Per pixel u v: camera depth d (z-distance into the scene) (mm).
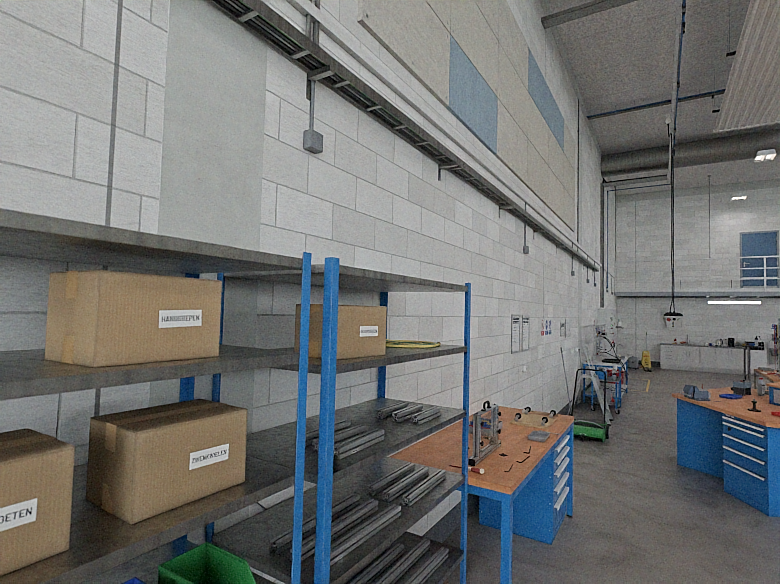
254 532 1709
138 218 1460
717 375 14340
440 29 3391
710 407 4834
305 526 1686
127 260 1187
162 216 1528
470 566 3154
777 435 4113
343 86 2317
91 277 904
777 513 4079
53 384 762
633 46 7832
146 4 1486
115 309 917
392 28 2783
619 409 8660
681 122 10814
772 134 10716
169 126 1551
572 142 8450
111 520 968
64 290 961
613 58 8211
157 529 934
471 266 4022
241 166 1816
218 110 1723
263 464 1338
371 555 1592
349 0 2457
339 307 1579
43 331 1235
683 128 11151
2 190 1159
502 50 4722
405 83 2993
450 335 3616
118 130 1407
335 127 2347
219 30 1728
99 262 1264
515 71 5143
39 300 1227
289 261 1246
